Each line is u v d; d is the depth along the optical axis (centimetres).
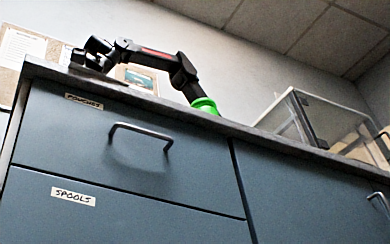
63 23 202.8
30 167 63.2
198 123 88.6
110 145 73.5
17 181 60.4
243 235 71.9
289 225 78.8
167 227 66.1
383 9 261.6
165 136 75.3
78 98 78.6
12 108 86.6
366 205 94.7
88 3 226.9
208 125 89.1
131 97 82.7
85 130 73.5
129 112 82.1
